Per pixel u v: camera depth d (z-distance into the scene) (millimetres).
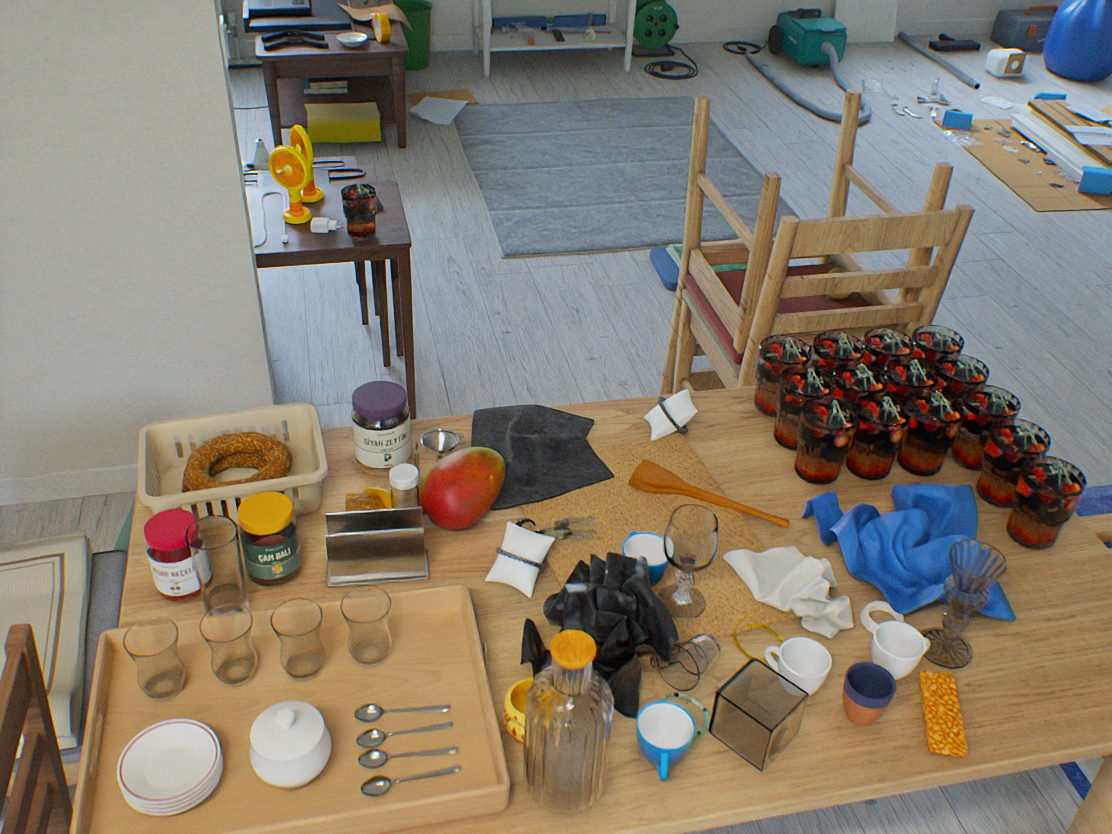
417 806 1155
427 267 3732
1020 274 3856
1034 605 1486
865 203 4289
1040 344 3475
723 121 4945
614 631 1301
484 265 3759
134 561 1489
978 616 1465
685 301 2787
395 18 4600
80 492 2700
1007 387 3267
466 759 1244
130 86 2160
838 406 1626
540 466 1664
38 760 1310
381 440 1609
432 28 5527
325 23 4430
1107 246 4062
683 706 1324
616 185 4327
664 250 3825
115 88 2156
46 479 2655
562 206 4153
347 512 1453
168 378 2575
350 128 4444
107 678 1303
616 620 1330
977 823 2058
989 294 3729
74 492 2696
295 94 4685
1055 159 4669
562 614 1378
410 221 4010
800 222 2147
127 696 1297
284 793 1199
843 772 1256
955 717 1308
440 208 4108
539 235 3950
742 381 2437
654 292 3652
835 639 1422
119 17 2080
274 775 1165
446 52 5581
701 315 2656
